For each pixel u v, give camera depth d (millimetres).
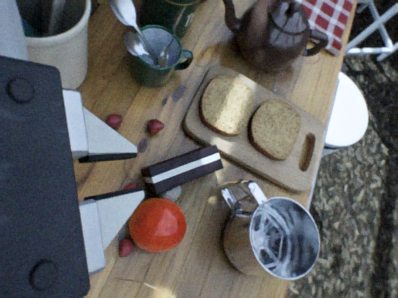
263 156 596
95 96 560
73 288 82
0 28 219
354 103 1148
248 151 591
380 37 2278
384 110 2040
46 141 84
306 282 1507
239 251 470
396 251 1708
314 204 1663
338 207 1698
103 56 591
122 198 126
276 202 494
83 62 509
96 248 105
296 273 453
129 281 477
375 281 1612
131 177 530
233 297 512
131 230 462
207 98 583
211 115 573
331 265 1573
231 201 566
